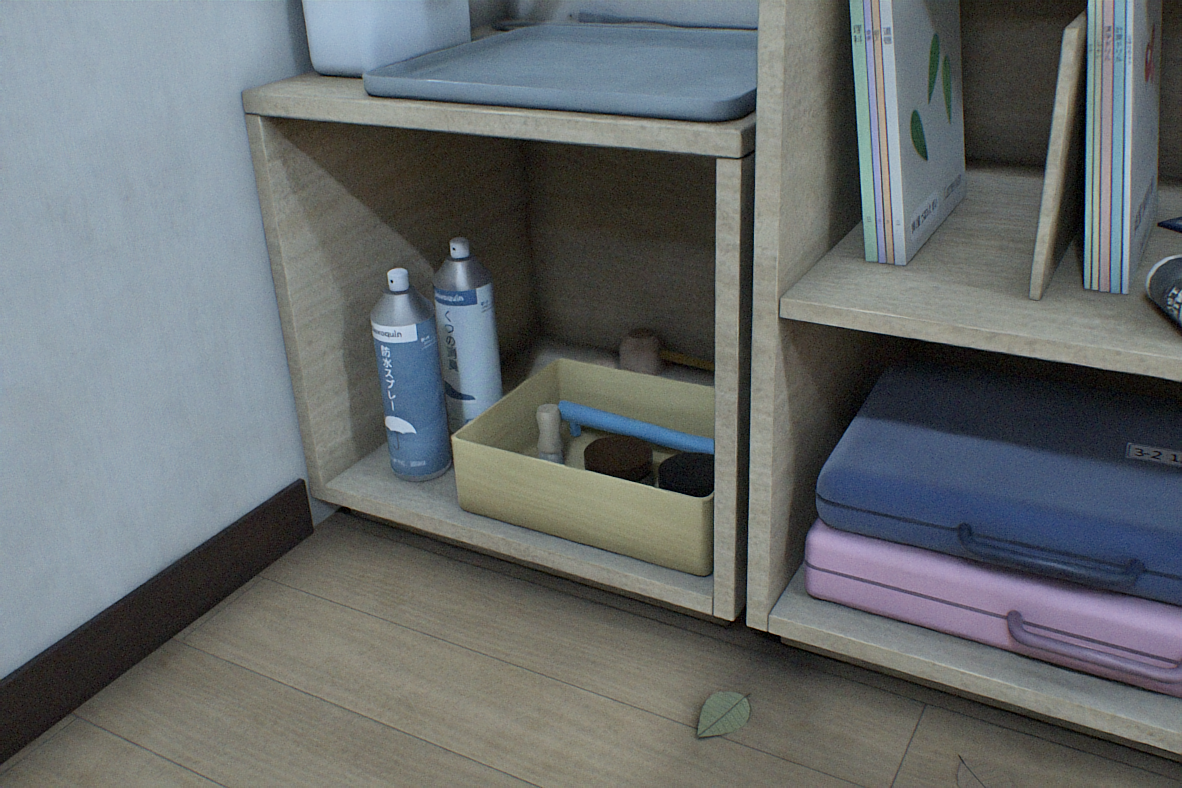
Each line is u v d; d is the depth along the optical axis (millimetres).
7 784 868
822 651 955
